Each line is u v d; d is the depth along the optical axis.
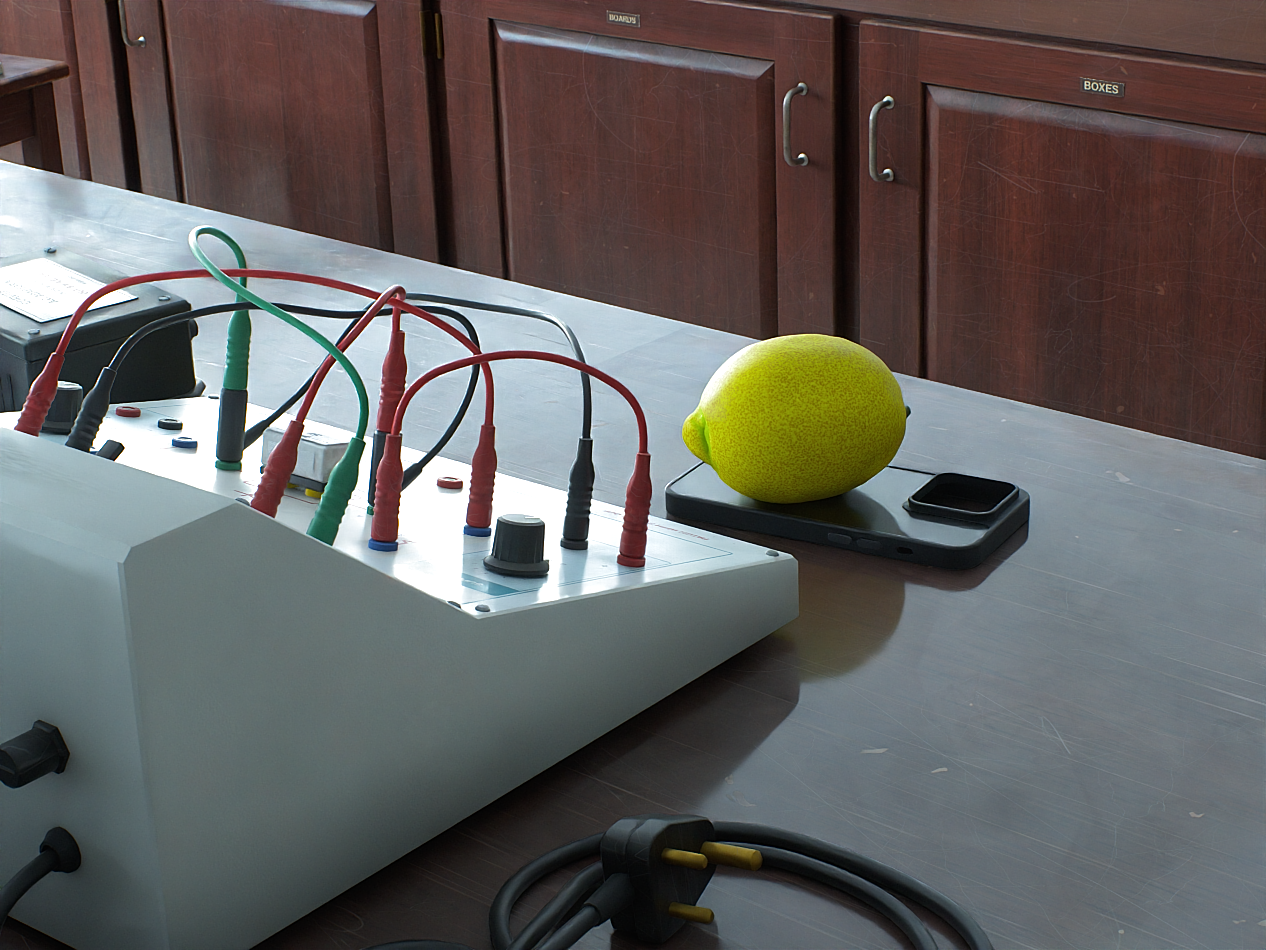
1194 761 0.894
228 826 0.769
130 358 1.203
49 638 0.748
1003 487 1.108
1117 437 1.190
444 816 0.851
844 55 2.739
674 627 0.934
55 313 1.200
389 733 0.819
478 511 0.959
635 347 1.335
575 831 0.864
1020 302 2.657
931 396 1.250
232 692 0.758
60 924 0.795
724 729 0.929
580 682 0.896
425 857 0.851
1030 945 0.788
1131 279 2.558
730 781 0.893
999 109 2.604
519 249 3.134
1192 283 2.512
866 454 1.078
